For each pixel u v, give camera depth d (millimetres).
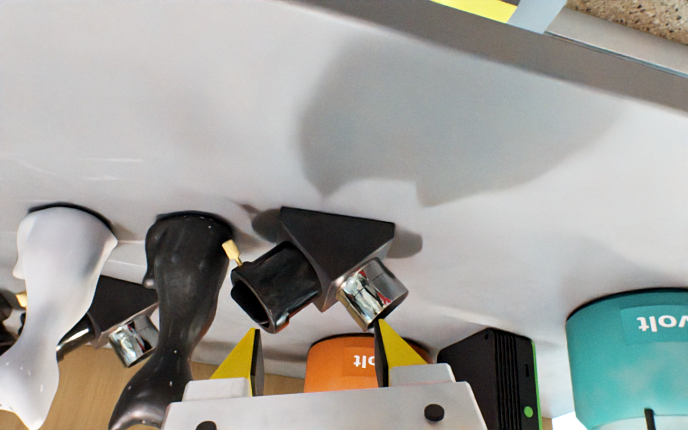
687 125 236
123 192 312
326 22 206
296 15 205
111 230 349
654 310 350
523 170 269
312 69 226
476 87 227
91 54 228
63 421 511
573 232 311
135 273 399
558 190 280
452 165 270
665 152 251
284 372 568
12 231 360
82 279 323
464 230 318
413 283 379
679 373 329
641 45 1177
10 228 357
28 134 275
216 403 187
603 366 354
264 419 179
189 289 308
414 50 214
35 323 307
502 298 388
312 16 205
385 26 208
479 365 428
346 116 247
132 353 400
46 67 236
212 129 262
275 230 334
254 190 301
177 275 307
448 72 222
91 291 338
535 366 431
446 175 277
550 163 263
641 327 348
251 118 253
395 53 216
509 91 228
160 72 234
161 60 228
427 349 482
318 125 254
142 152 280
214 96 243
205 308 314
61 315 314
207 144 271
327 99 239
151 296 413
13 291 444
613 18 1181
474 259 345
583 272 348
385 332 237
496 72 220
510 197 288
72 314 320
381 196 296
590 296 375
